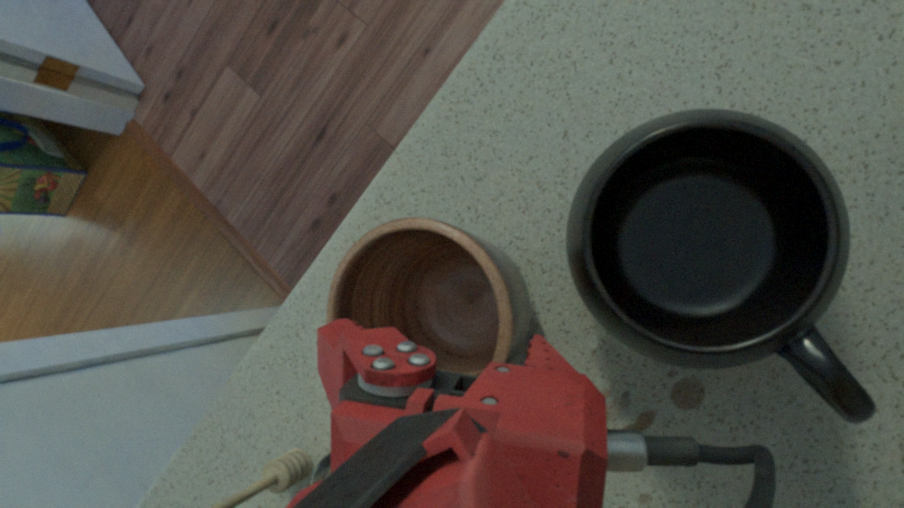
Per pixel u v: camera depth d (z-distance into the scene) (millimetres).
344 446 128
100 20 1737
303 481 353
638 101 279
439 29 1306
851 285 245
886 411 240
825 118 249
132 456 697
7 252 1907
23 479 587
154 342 864
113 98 1596
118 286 1699
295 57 1457
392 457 93
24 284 1871
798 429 252
